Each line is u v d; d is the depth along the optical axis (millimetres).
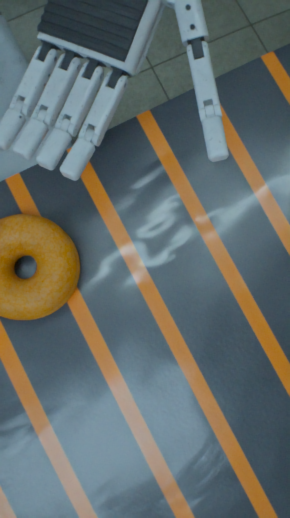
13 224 386
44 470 397
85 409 405
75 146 331
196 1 314
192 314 417
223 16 1233
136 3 313
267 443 403
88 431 402
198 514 394
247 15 1235
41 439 401
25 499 393
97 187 432
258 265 424
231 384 409
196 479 398
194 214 430
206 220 429
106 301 418
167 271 422
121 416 404
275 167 437
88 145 331
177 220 429
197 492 396
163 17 1230
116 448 401
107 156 436
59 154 334
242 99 446
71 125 337
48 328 414
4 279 383
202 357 412
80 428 402
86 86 336
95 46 324
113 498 395
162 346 413
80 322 415
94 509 393
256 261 425
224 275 422
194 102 445
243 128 442
